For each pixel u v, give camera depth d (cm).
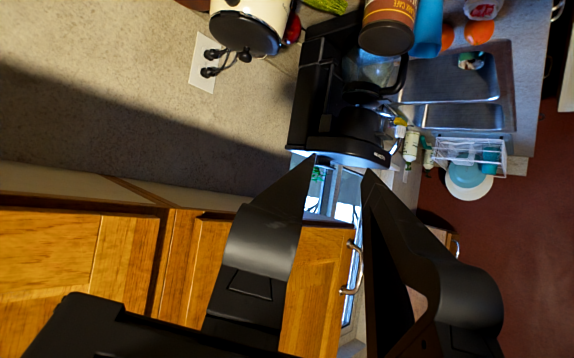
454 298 7.7
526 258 165.2
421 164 196.8
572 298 151.5
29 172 36.7
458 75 107.3
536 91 87.9
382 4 48.6
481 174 159.2
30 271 22.9
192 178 69.4
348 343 162.0
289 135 77.8
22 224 22.3
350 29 69.0
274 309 7.1
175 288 34.8
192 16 65.2
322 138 69.1
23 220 22.3
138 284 29.4
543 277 159.5
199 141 69.8
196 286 34.8
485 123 130.6
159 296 33.4
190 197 48.6
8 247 21.8
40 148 47.5
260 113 84.1
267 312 7.0
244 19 39.3
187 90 66.1
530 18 59.6
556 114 165.3
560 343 152.3
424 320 8.2
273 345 6.5
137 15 56.5
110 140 55.1
